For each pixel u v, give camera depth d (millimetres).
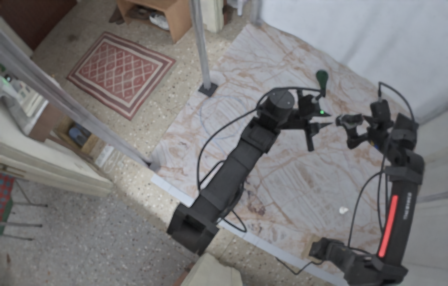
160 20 1764
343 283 741
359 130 887
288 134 886
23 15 1559
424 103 788
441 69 583
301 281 1453
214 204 429
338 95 926
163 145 883
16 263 1443
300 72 953
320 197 826
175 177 853
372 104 474
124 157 1693
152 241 1543
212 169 528
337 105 914
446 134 1094
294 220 808
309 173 848
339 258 533
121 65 1891
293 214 814
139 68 1875
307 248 769
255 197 832
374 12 618
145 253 1521
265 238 795
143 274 1481
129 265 1496
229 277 1224
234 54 977
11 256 1457
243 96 926
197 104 921
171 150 877
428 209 1271
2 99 972
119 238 1546
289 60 968
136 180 1650
